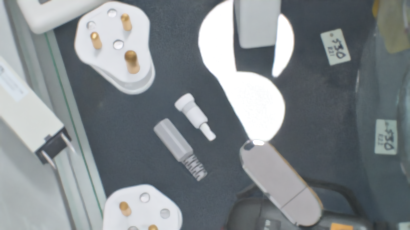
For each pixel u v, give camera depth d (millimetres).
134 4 1169
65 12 603
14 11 1134
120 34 592
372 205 1098
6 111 572
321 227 770
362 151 1115
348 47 1149
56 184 595
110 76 596
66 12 603
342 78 1139
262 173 580
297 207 574
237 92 1137
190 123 1128
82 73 1147
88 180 1111
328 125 1124
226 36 1155
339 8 1162
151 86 1141
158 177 1112
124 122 1130
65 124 1129
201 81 1141
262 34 590
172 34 1158
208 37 1156
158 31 1159
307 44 1151
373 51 1147
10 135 604
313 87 1137
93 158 1121
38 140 567
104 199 1105
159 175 1113
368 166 1110
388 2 1052
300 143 1119
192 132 1126
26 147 602
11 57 617
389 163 1111
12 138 603
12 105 573
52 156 586
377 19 1141
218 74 1143
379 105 1129
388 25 1104
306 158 1114
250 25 575
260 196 1104
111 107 1136
